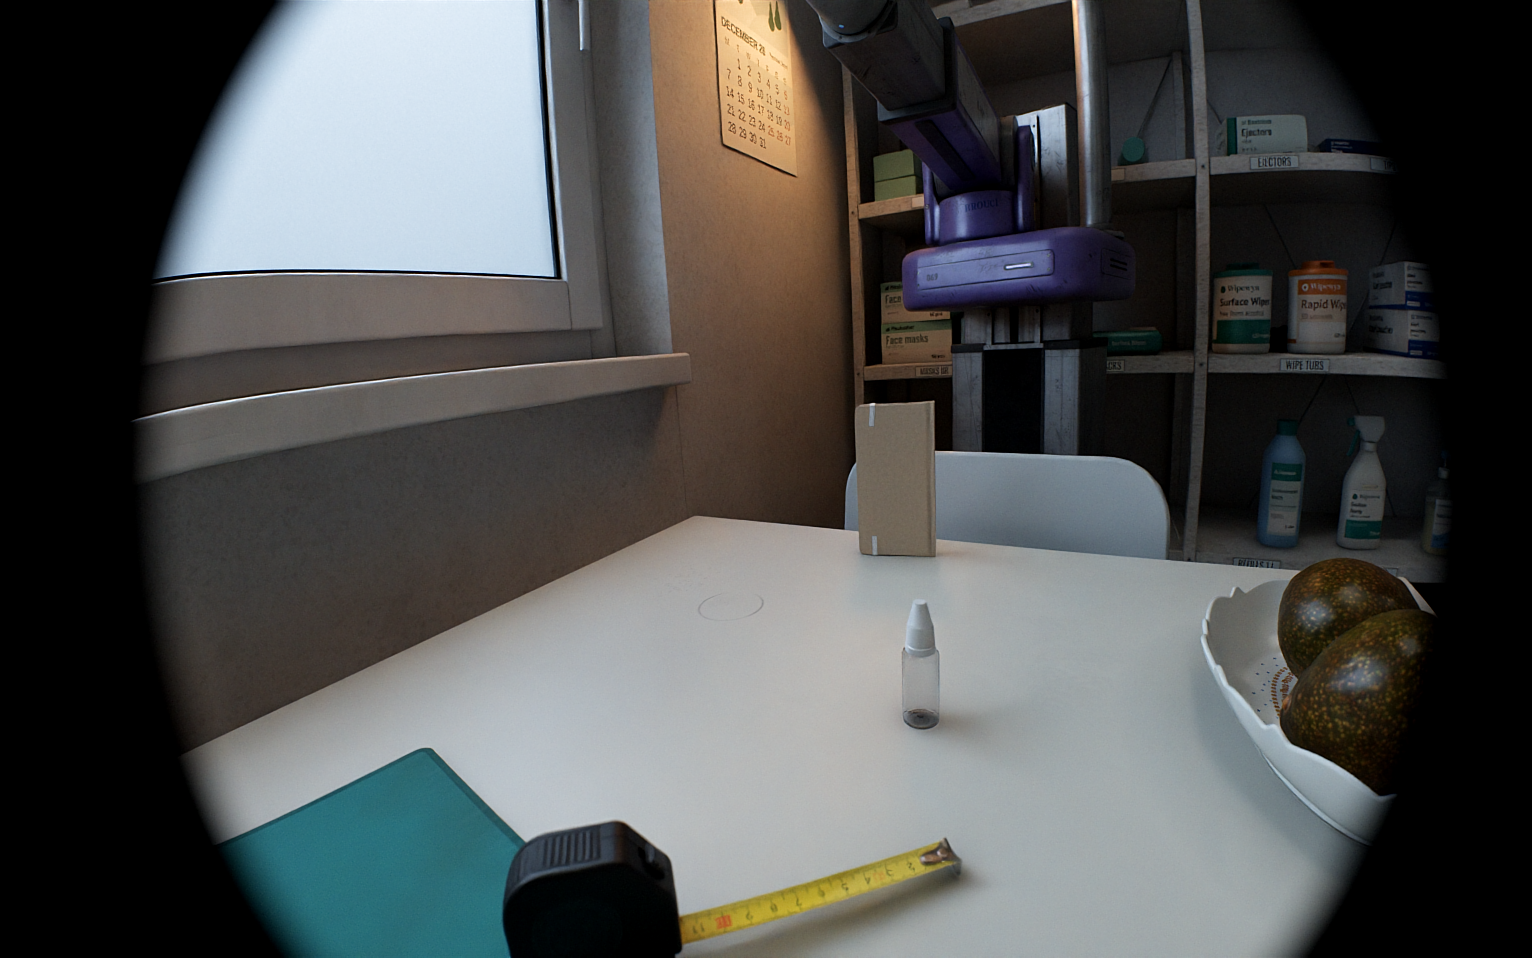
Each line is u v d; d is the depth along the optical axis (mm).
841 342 1589
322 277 592
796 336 1358
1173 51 1339
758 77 1163
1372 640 212
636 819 280
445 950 203
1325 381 1341
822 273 1468
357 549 550
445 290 727
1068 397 1062
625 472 887
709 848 261
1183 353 1283
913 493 590
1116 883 221
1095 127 891
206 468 426
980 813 269
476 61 759
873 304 1794
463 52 740
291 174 568
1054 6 1163
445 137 731
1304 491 1408
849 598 514
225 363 524
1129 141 1168
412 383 559
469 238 777
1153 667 370
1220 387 1470
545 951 180
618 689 397
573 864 182
